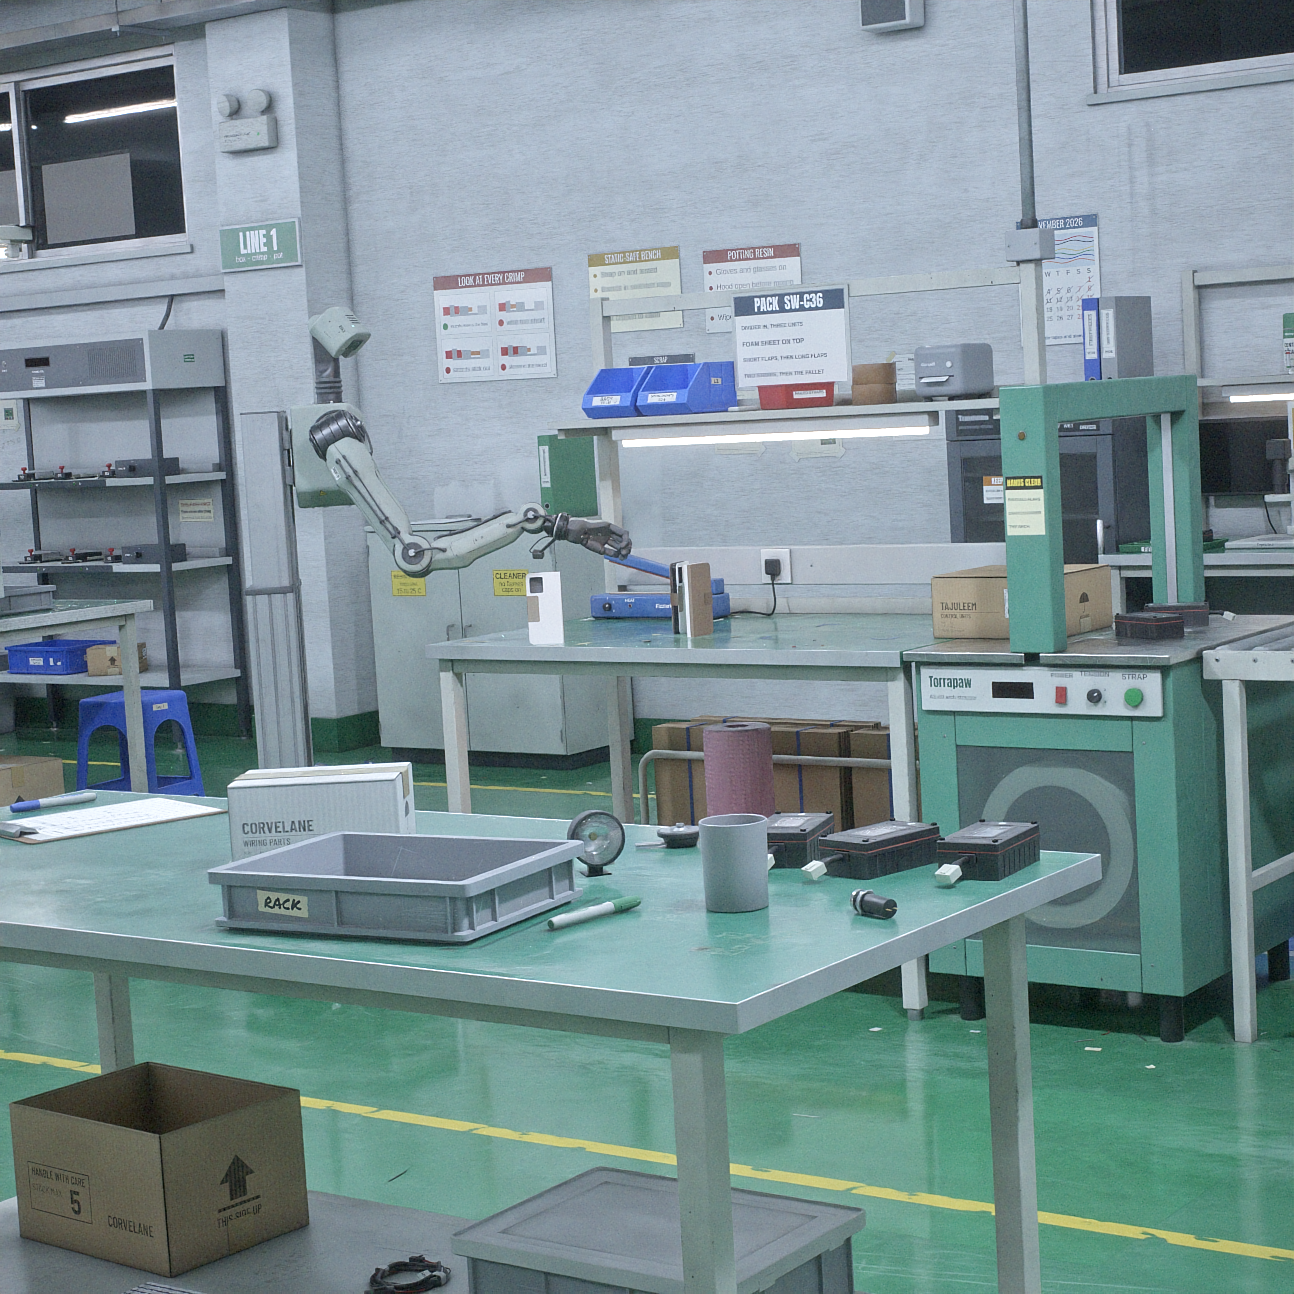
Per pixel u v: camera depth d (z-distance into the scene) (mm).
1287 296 8045
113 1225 3569
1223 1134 4529
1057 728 5173
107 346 10537
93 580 11395
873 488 9002
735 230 9212
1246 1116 4629
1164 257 8269
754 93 9099
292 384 10192
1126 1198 4212
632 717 9703
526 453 9886
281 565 5999
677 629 5983
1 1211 3846
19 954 3135
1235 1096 4760
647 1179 3252
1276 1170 4313
